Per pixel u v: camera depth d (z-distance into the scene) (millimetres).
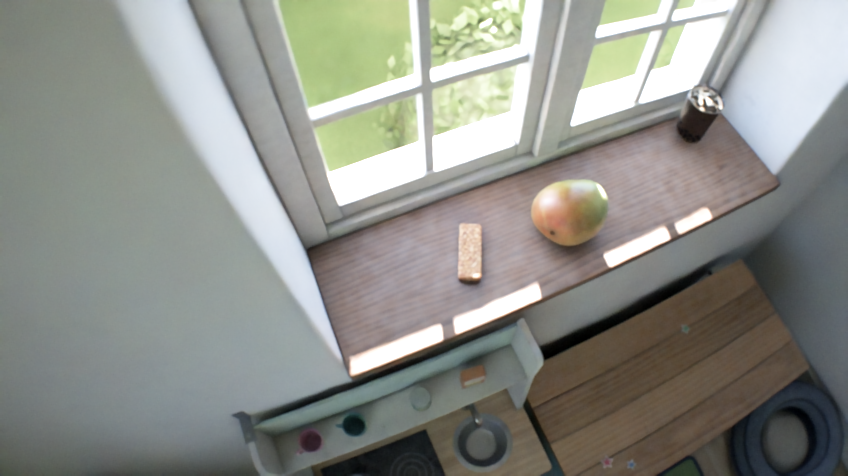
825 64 804
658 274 1317
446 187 1014
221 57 555
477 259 943
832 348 1539
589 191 900
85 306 420
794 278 1665
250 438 871
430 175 982
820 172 1274
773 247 1737
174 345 556
